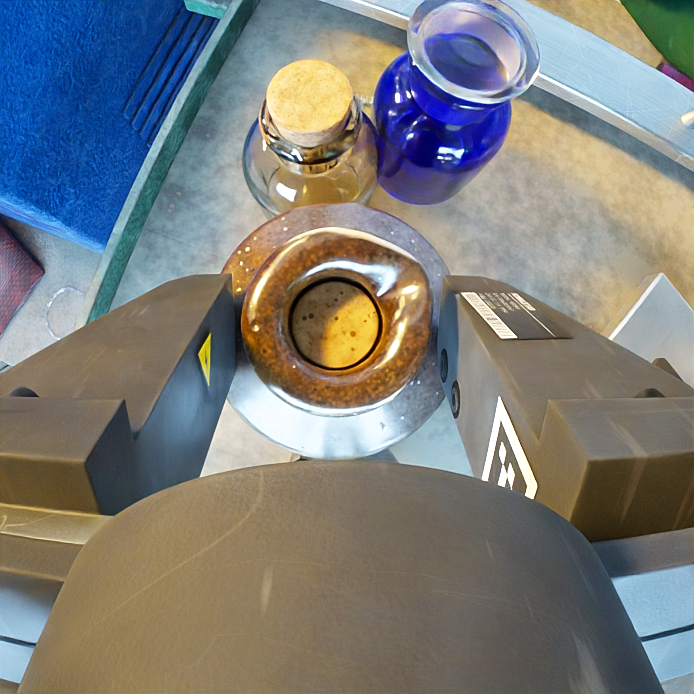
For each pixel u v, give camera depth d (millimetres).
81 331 96
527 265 268
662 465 53
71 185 340
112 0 279
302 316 116
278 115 151
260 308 107
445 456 261
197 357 96
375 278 111
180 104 236
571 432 57
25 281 541
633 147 276
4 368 926
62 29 248
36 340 553
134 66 348
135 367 83
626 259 273
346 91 152
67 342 91
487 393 91
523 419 73
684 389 80
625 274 272
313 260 108
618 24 280
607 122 276
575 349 93
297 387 107
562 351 92
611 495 54
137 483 64
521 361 88
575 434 57
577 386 80
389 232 140
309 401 108
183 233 256
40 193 305
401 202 264
